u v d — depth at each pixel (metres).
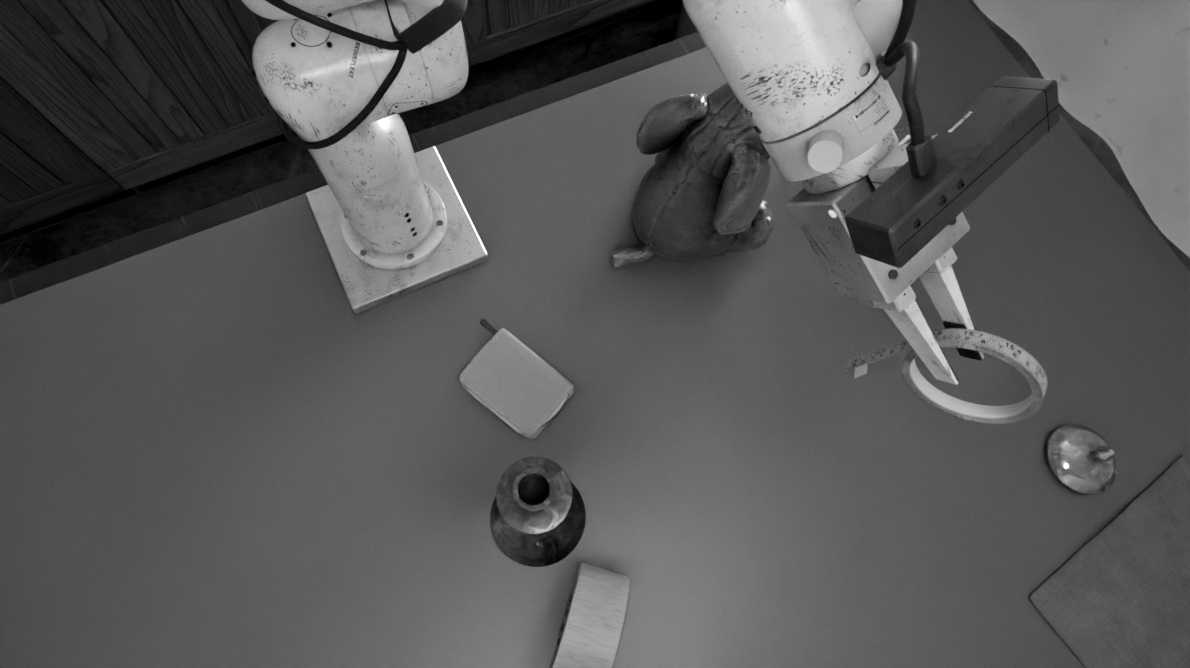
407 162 0.687
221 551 0.714
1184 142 0.863
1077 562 0.761
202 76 1.508
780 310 0.847
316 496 0.738
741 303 0.846
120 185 1.658
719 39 0.371
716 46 0.377
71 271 0.808
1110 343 0.860
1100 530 0.777
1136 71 0.879
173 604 0.694
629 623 0.716
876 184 0.392
